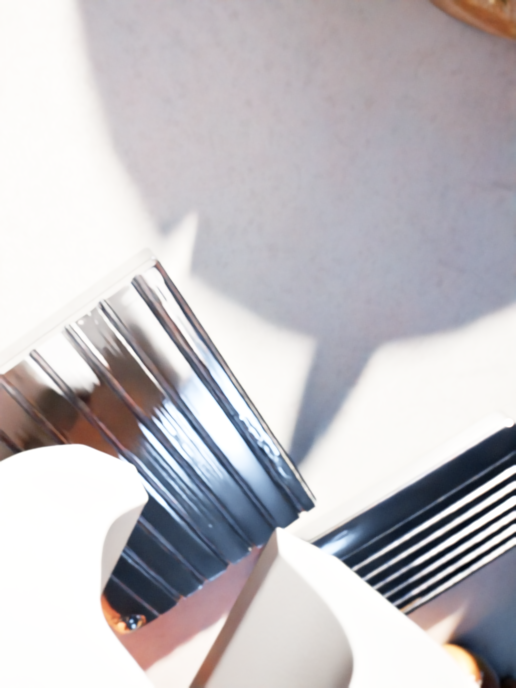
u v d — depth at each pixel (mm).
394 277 167
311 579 102
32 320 139
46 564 69
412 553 216
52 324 136
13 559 67
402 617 107
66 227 132
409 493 200
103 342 137
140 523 167
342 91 137
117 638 200
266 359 166
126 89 123
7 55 113
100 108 123
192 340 144
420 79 142
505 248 176
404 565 218
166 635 208
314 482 195
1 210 126
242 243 147
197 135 132
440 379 192
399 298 171
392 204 156
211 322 155
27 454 103
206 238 144
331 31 130
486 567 259
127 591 177
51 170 125
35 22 112
